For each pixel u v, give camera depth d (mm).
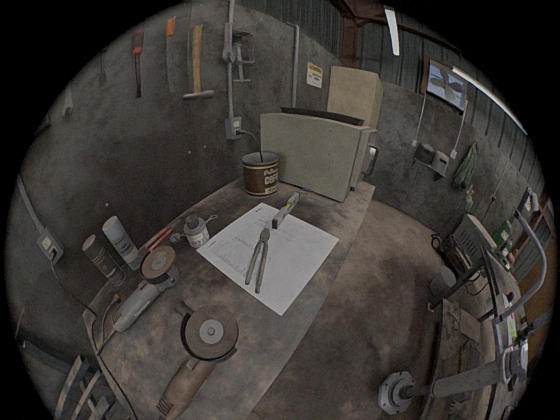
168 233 590
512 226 836
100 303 386
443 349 851
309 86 866
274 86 656
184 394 244
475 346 769
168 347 349
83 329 342
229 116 584
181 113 411
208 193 769
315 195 785
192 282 475
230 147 722
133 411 205
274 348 374
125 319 333
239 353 362
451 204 1667
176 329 383
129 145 324
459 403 476
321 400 928
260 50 398
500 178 725
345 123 534
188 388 254
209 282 478
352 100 1060
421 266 1692
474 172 1081
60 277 231
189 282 474
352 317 1334
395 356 1090
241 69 407
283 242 582
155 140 399
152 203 530
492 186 924
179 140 483
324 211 704
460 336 882
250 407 282
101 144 228
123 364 286
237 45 289
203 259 529
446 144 1185
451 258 1625
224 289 467
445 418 437
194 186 675
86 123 131
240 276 495
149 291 390
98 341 301
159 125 374
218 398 289
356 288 1510
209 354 279
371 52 852
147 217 537
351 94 1014
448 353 817
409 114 1265
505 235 928
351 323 1301
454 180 1362
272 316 425
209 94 401
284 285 481
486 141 619
